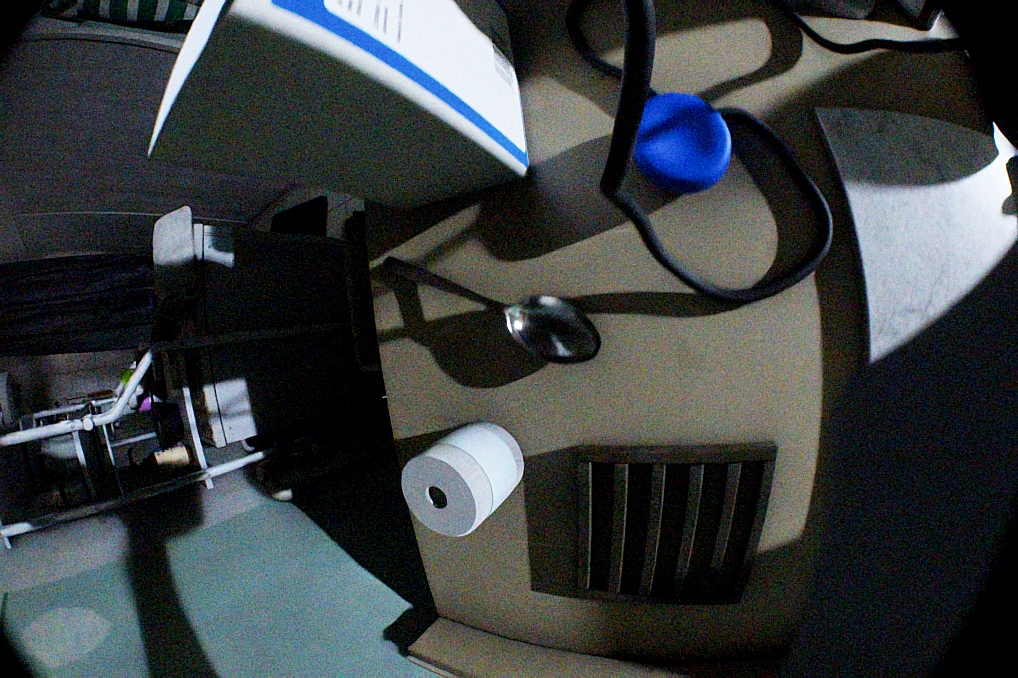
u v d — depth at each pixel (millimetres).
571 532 172
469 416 196
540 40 148
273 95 68
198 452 488
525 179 165
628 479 153
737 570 123
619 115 62
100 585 161
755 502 119
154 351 423
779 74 91
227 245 591
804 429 111
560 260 161
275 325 695
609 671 150
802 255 106
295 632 211
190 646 150
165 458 447
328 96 76
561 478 172
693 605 138
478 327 187
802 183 97
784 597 109
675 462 136
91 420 287
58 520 188
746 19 90
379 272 218
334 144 106
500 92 134
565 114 150
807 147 94
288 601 254
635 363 149
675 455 136
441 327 198
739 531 127
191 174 1204
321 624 227
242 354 616
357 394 890
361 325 769
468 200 181
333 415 1195
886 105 58
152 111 679
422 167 139
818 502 105
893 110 56
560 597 179
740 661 115
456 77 102
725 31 99
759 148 108
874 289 83
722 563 131
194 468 525
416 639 204
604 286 153
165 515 390
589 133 146
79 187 751
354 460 619
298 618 231
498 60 135
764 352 120
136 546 276
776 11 78
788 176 103
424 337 205
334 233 1530
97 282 1379
